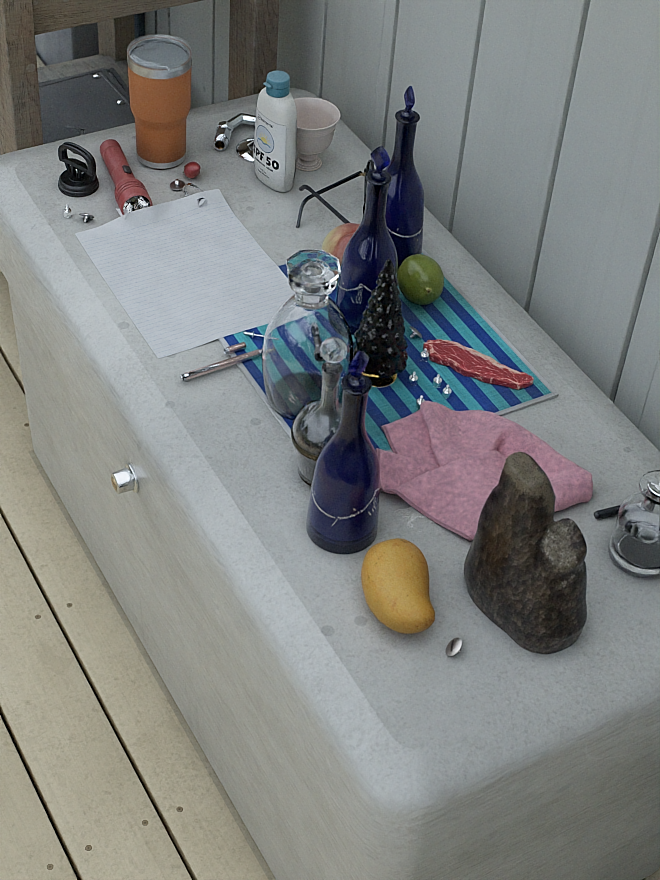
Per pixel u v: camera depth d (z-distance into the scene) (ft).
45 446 7.763
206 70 9.352
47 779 6.731
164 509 5.690
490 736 4.789
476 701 4.873
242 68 7.890
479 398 5.909
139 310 6.176
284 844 6.039
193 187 6.708
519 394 5.942
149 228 6.579
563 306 6.568
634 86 5.665
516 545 4.833
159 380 5.881
